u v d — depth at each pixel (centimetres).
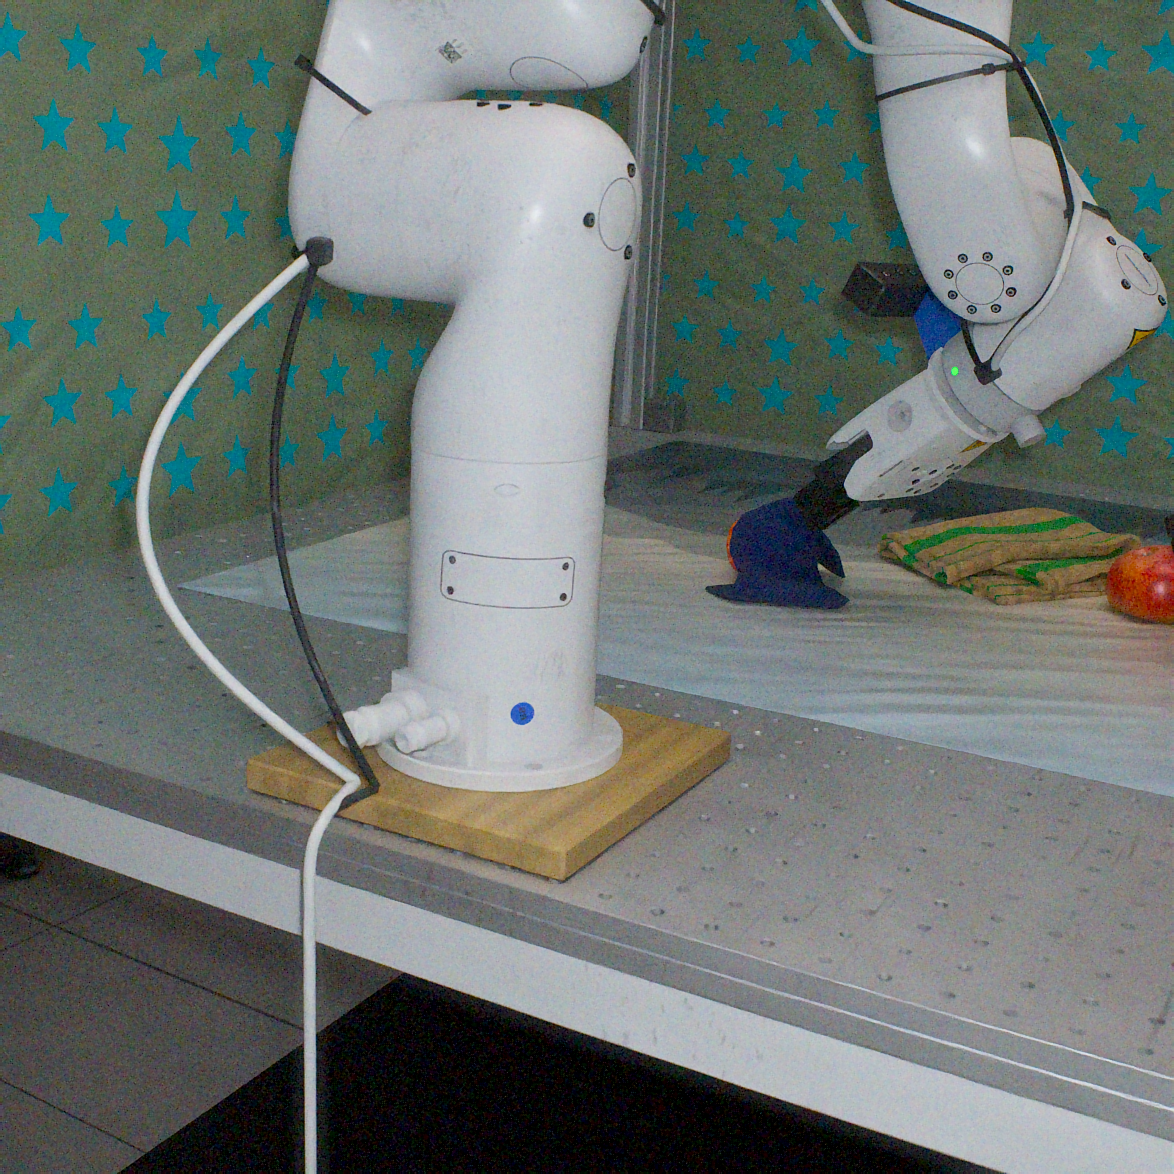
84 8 108.2
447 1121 140.1
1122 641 108.8
